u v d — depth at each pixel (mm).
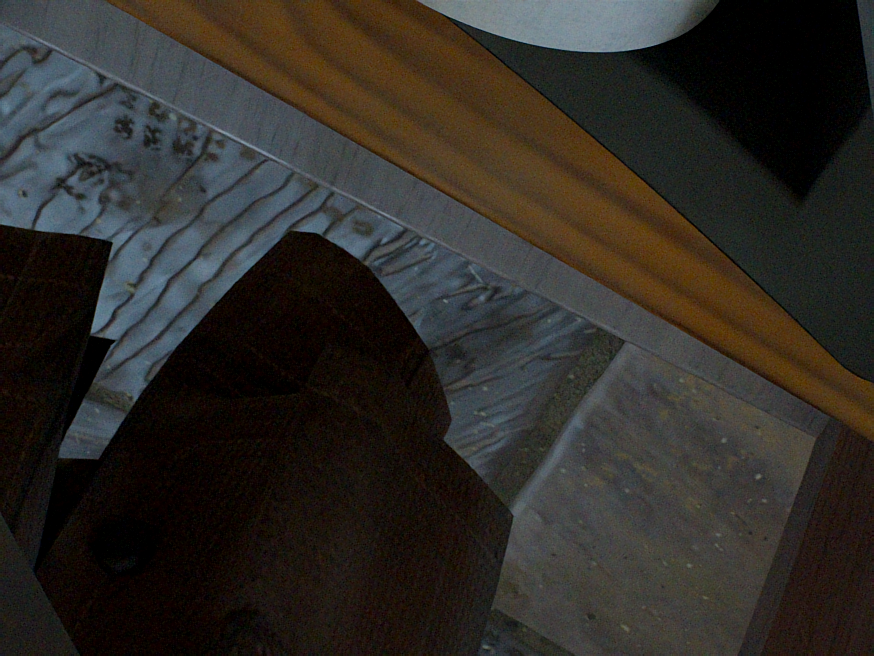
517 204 304
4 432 525
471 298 1374
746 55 227
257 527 506
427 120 300
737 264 223
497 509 594
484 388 1423
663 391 1365
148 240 1449
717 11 230
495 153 300
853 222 210
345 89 302
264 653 483
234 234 1416
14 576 107
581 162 295
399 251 1370
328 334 605
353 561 526
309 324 606
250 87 706
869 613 635
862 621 633
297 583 506
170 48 708
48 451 527
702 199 222
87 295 562
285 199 1378
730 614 1478
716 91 221
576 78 226
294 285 616
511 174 301
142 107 1373
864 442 675
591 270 307
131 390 1559
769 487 1385
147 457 554
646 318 708
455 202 706
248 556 500
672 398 1367
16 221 1487
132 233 1451
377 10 291
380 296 620
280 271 621
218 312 616
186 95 719
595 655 1562
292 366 597
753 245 220
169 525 534
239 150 1366
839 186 210
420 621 546
